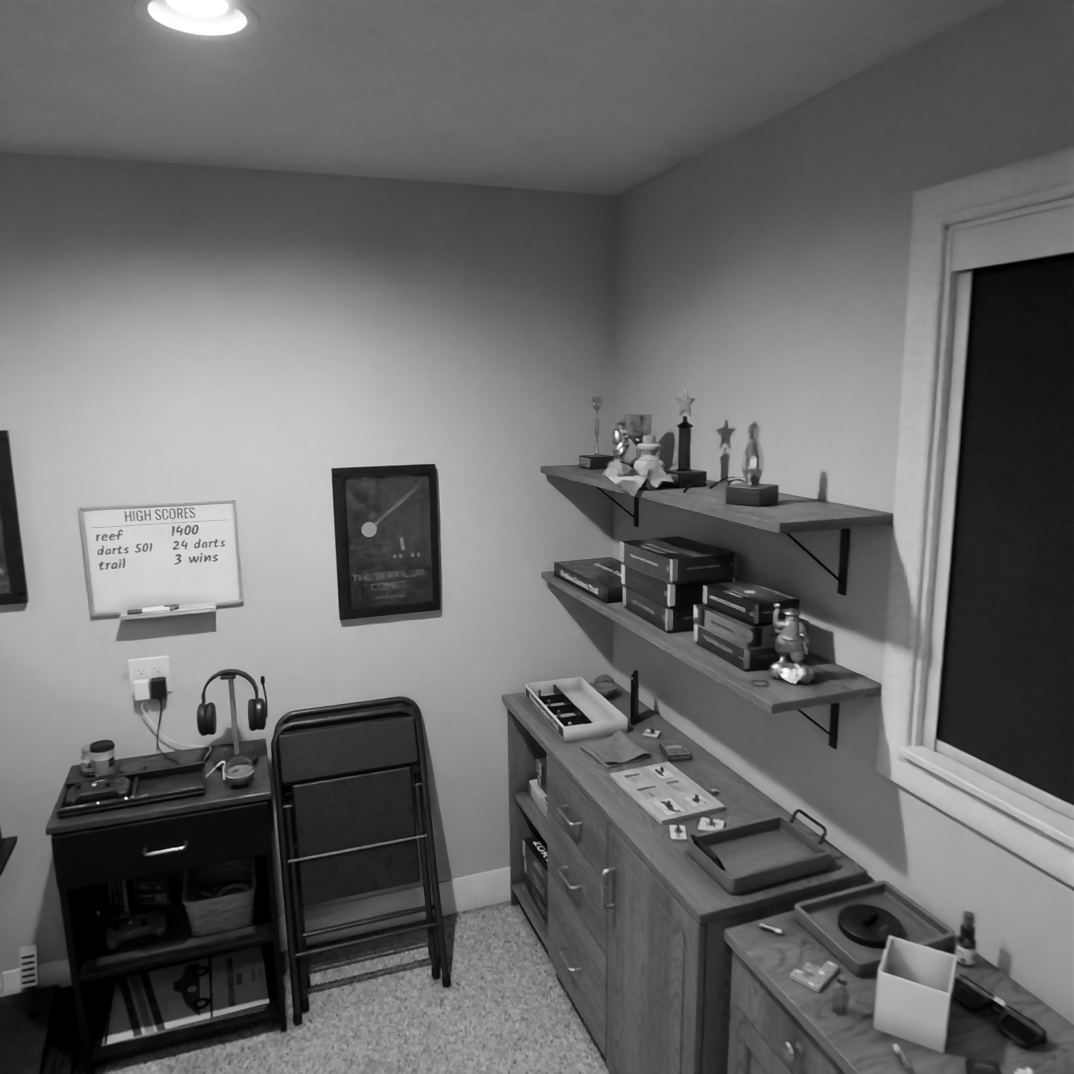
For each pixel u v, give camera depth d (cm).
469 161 229.4
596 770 226.8
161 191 226.7
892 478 165.9
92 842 209.6
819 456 186.3
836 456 181.0
